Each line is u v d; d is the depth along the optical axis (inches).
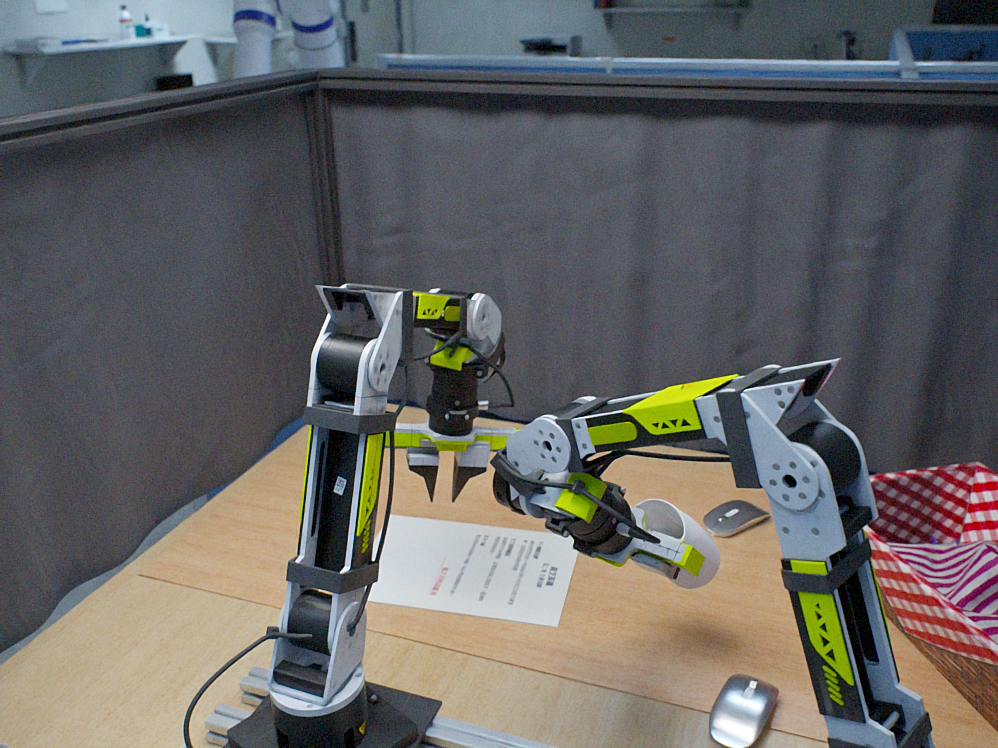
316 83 61.84
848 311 57.40
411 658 44.84
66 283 46.32
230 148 57.19
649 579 50.21
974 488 52.35
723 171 56.55
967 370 56.63
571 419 33.35
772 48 287.76
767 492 28.29
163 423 55.21
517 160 61.12
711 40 292.99
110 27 197.22
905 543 52.21
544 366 66.87
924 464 59.43
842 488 27.62
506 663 44.35
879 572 46.11
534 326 65.52
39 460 46.99
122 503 52.04
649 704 41.82
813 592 27.86
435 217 64.66
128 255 50.52
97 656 45.37
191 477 58.14
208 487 59.50
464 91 58.82
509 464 35.88
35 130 41.68
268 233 62.61
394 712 38.79
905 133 52.65
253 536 54.64
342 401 36.97
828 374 28.01
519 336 65.97
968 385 56.97
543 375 67.18
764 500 57.56
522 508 36.84
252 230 60.73
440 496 58.52
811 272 57.08
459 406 45.02
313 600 36.35
